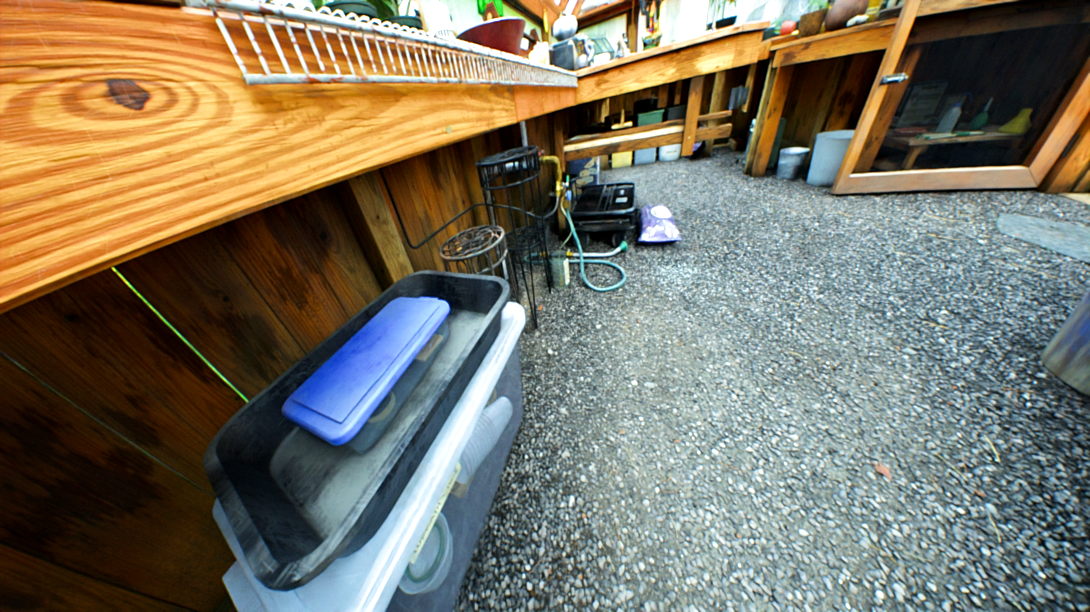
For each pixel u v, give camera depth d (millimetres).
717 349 847
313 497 376
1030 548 385
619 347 938
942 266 894
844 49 1302
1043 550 377
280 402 470
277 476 414
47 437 322
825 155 1535
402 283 708
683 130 1000
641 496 584
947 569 400
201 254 460
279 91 156
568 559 531
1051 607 338
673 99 1444
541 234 1705
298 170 168
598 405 787
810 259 1086
